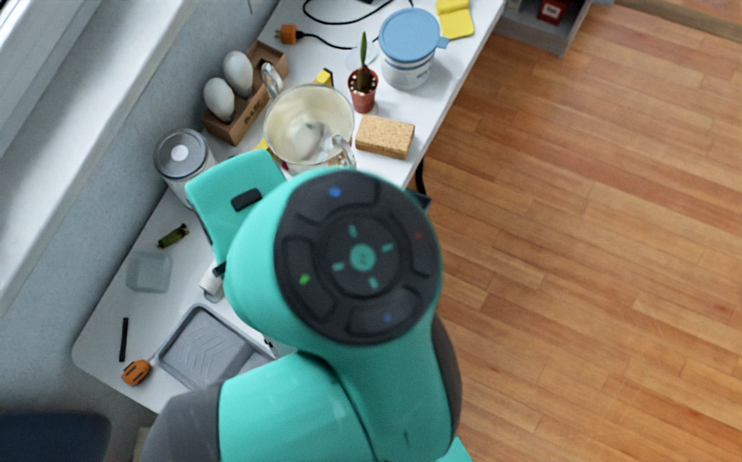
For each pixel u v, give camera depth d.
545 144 1.635
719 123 1.579
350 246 0.161
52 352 0.869
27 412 0.796
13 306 0.741
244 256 0.184
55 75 0.715
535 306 1.551
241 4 0.882
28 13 0.621
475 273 1.591
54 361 0.885
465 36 0.892
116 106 0.695
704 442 1.430
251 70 0.840
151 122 0.819
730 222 1.524
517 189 1.621
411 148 0.869
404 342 0.176
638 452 1.446
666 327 1.495
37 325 0.805
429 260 0.169
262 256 0.163
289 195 0.168
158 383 0.851
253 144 0.907
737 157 1.554
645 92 1.624
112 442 1.231
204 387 0.232
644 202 1.565
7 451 0.757
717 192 1.543
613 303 1.525
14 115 0.687
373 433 0.211
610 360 1.498
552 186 1.609
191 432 0.202
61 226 0.751
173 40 0.730
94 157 0.700
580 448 1.467
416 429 0.216
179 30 0.731
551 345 1.526
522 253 1.584
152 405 0.846
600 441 1.463
